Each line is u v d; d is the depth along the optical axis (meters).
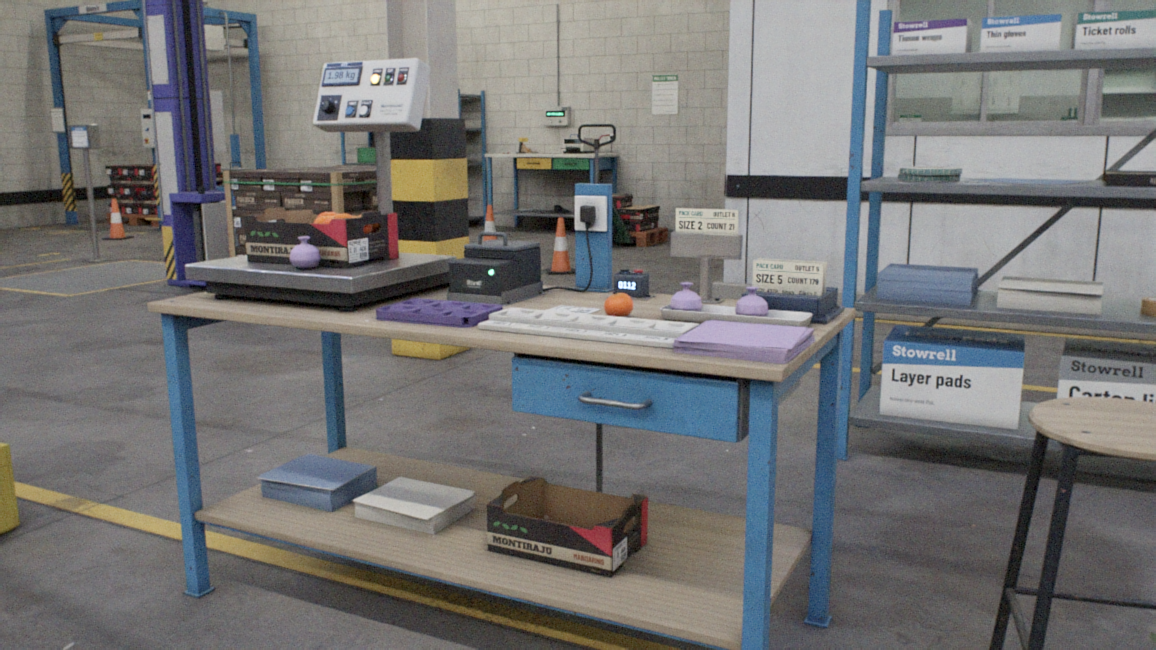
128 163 13.555
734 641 1.719
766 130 5.967
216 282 2.237
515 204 11.673
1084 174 5.219
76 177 12.848
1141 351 3.081
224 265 2.211
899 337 3.314
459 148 4.821
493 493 2.437
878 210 3.528
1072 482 1.594
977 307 3.097
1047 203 5.303
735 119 6.043
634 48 10.711
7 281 7.545
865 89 3.087
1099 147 5.163
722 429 1.636
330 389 2.757
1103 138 5.147
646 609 1.837
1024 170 5.350
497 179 11.817
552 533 2.012
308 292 2.113
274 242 2.225
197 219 6.897
